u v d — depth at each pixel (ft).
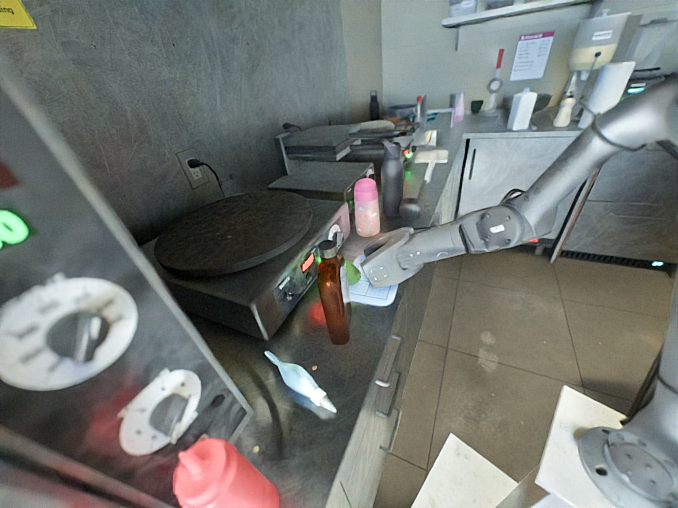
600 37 4.468
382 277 1.775
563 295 5.462
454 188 6.219
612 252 5.658
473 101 6.727
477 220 1.453
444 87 7.143
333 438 1.288
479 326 5.110
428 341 4.981
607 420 1.319
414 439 3.748
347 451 1.248
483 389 4.175
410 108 6.839
